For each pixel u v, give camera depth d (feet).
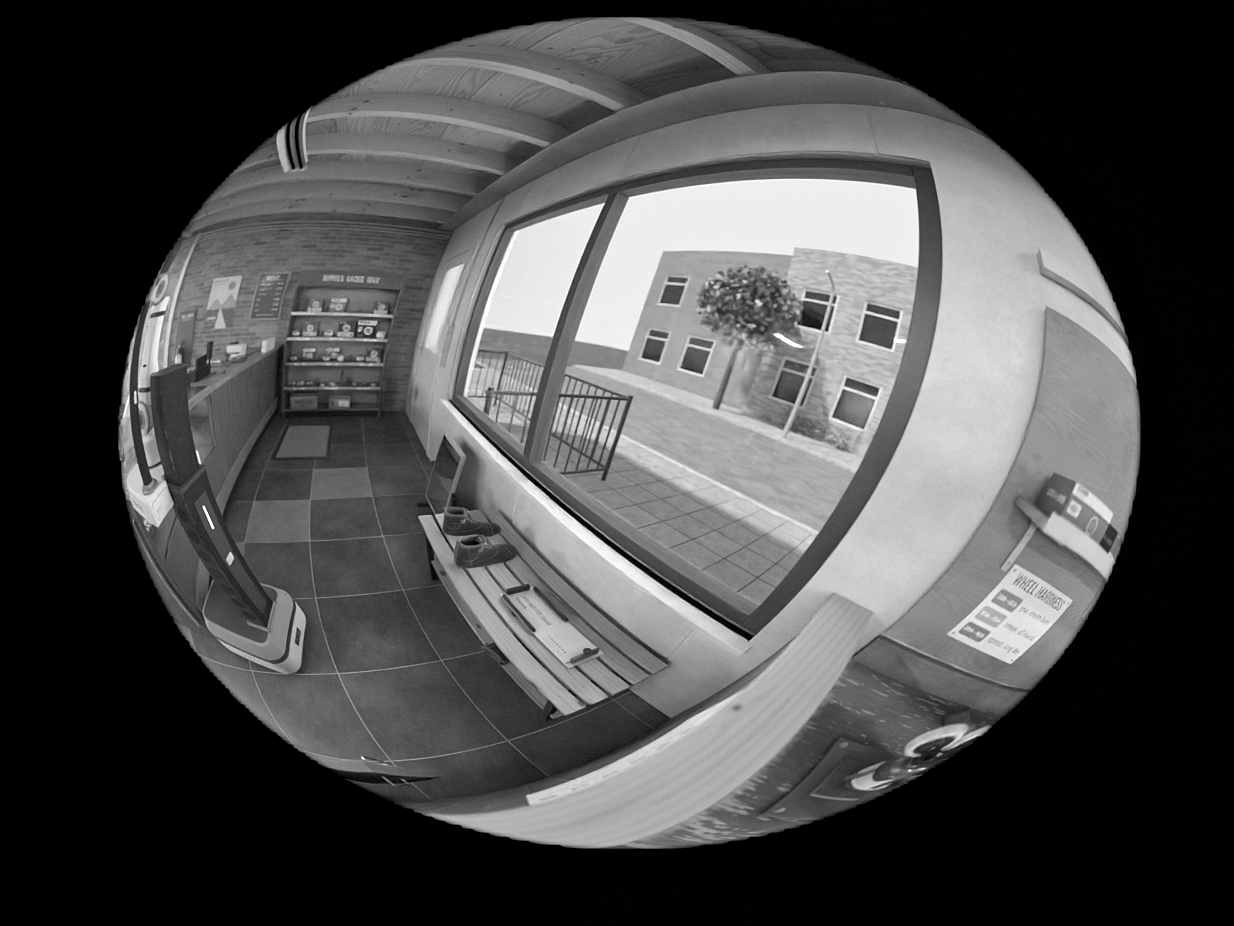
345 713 1.242
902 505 1.598
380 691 1.966
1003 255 0.797
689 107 1.952
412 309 10.448
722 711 0.852
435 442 8.278
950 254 1.133
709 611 2.690
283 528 3.852
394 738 1.256
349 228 6.673
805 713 0.785
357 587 3.640
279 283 5.903
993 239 0.801
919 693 0.947
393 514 5.930
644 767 0.517
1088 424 0.493
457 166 4.797
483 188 5.992
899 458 1.633
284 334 7.125
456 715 2.115
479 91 1.660
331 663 1.961
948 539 1.326
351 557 4.213
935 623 1.174
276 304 6.252
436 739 1.558
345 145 1.871
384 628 3.124
